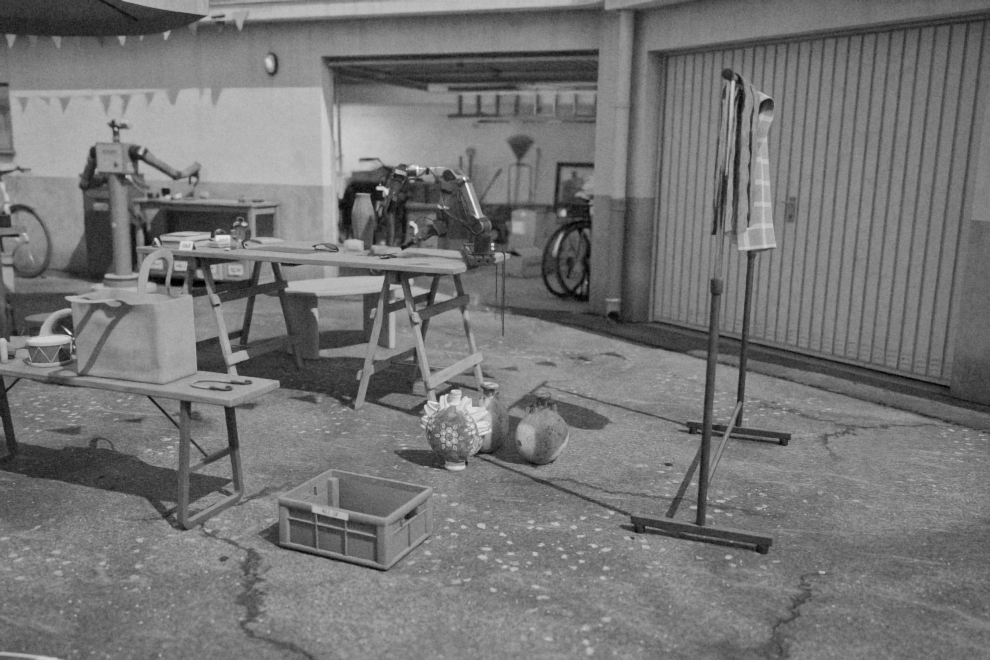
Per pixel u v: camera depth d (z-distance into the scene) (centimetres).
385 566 266.5
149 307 289.8
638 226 672.3
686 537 296.4
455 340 608.4
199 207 796.8
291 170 807.3
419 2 713.2
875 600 255.9
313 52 778.2
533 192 1486.0
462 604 249.1
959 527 309.0
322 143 791.4
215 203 787.1
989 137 453.2
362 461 364.0
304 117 792.9
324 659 220.6
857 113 530.7
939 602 255.5
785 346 591.7
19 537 286.6
